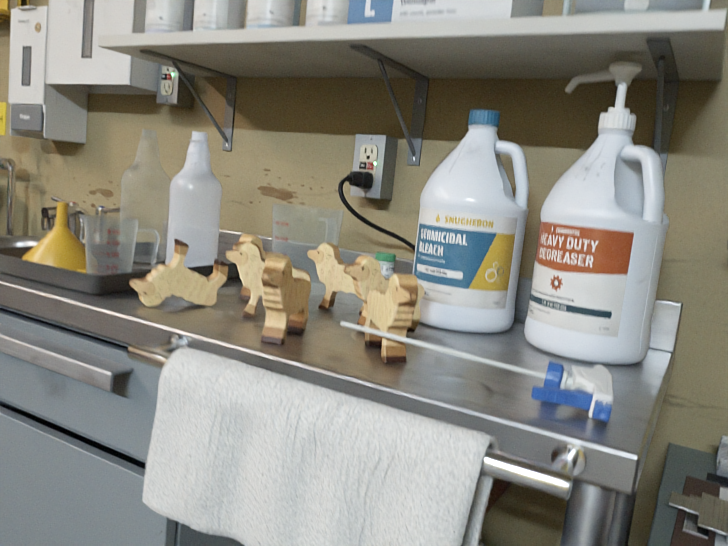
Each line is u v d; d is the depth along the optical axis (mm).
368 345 727
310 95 1199
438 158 1079
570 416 557
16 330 906
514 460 470
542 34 731
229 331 733
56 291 853
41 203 1627
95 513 847
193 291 840
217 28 1087
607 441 505
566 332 761
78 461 858
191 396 602
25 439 916
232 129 1295
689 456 868
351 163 1164
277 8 987
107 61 1303
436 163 1081
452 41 808
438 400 565
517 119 1008
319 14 935
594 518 523
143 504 799
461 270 840
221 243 1258
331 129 1181
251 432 580
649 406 610
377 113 1131
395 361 670
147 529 798
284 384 566
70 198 1568
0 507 961
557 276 768
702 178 885
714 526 647
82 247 1008
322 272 903
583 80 823
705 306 893
